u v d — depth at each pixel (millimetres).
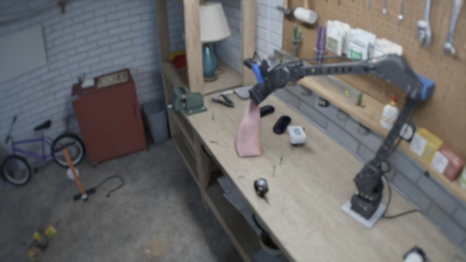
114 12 2210
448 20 620
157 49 2627
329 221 945
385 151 809
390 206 979
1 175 2038
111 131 2376
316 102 1423
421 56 775
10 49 1735
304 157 1242
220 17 1664
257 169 1181
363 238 870
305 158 1237
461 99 667
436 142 762
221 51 2301
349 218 950
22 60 1859
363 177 882
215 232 1942
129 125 2442
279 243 897
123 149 2532
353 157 1236
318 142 1334
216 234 1928
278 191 1075
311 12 1148
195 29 1503
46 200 2063
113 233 1877
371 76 1022
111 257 1697
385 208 962
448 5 599
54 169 2425
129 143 2534
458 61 638
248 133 1202
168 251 1791
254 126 1202
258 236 1636
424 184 917
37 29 1813
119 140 2463
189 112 1539
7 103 1964
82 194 2153
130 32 2395
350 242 862
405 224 895
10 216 1820
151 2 2342
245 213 1783
